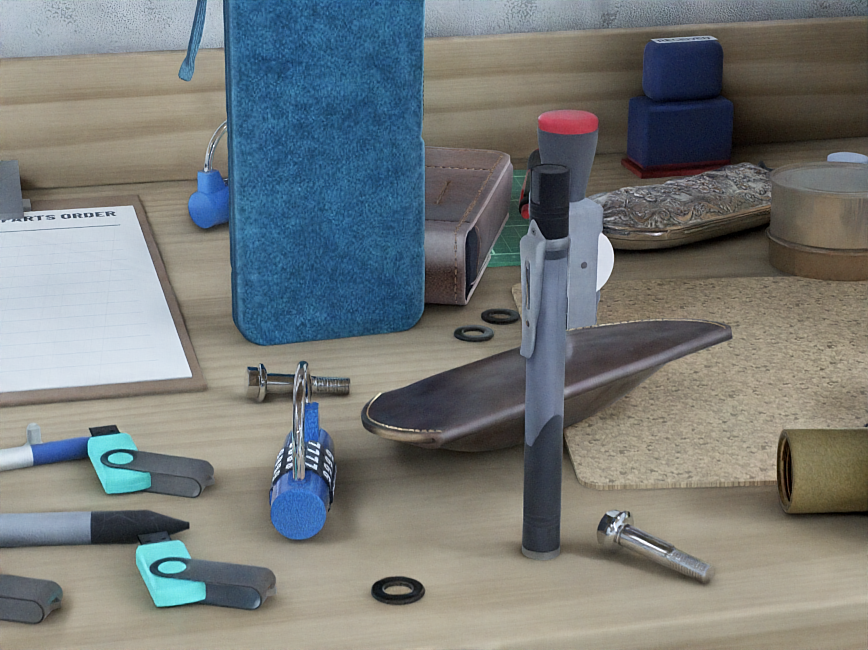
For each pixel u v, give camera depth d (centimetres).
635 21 135.3
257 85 98.5
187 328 105.4
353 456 90.5
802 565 81.0
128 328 104.1
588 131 98.9
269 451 91.0
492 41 131.8
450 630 76.0
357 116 100.3
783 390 97.4
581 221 99.5
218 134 119.4
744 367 100.1
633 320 97.3
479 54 131.9
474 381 89.3
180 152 129.3
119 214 121.9
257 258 101.4
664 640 77.0
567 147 98.9
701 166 132.3
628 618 76.9
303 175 100.5
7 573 80.0
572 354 90.8
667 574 80.2
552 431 79.5
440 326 105.8
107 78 126.7
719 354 101.7
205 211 119.7
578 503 86.2
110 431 90.6
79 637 75.4
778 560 81.4
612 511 81.8
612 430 92.8
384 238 102.9
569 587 79.2
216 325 105.8
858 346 102.8
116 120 127.6
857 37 137.9
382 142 101.2
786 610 77.9
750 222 119.5
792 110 138.5
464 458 90.4
